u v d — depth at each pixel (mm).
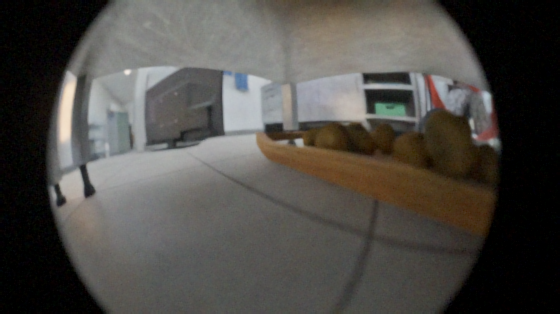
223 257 55
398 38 79
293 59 243
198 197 121
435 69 78
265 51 206
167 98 676
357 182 113
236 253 59
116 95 2100
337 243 60
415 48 73
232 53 199
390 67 179
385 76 1114
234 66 258
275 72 318
